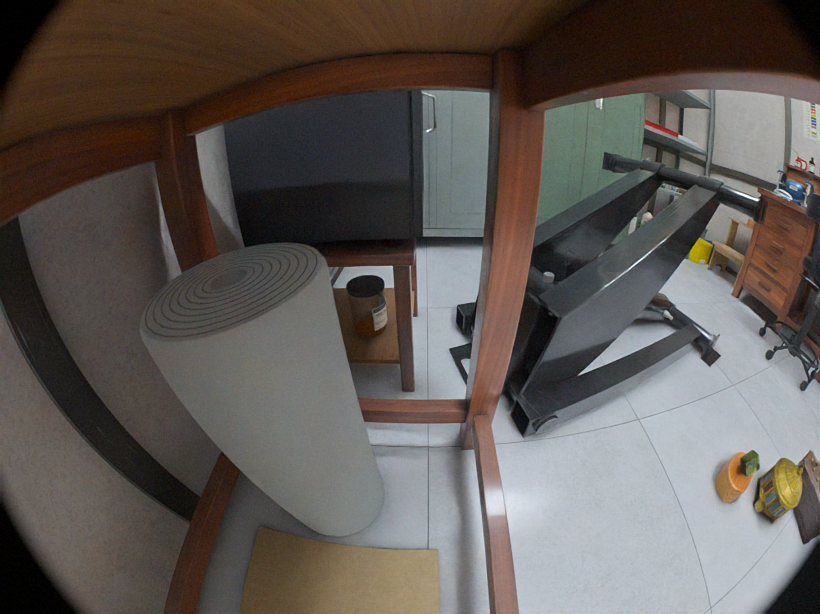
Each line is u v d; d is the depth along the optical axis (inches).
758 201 13.42
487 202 13.29
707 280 51.82
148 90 5.51
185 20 2.86
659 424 20.98
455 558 13.91
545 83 7.10
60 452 3.59
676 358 28.09
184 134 10.30
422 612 10.00
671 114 55.65
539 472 19.58
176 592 4.97
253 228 19.97
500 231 12.41
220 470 13.88
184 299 7.36
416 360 32.97
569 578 10.93
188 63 5.28
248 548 12.77
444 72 9.76
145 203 11.55
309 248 10.90
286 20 5.05
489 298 14.26
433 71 9.75
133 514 6.94
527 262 13.17
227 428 7.09
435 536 15.56
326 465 10.22
